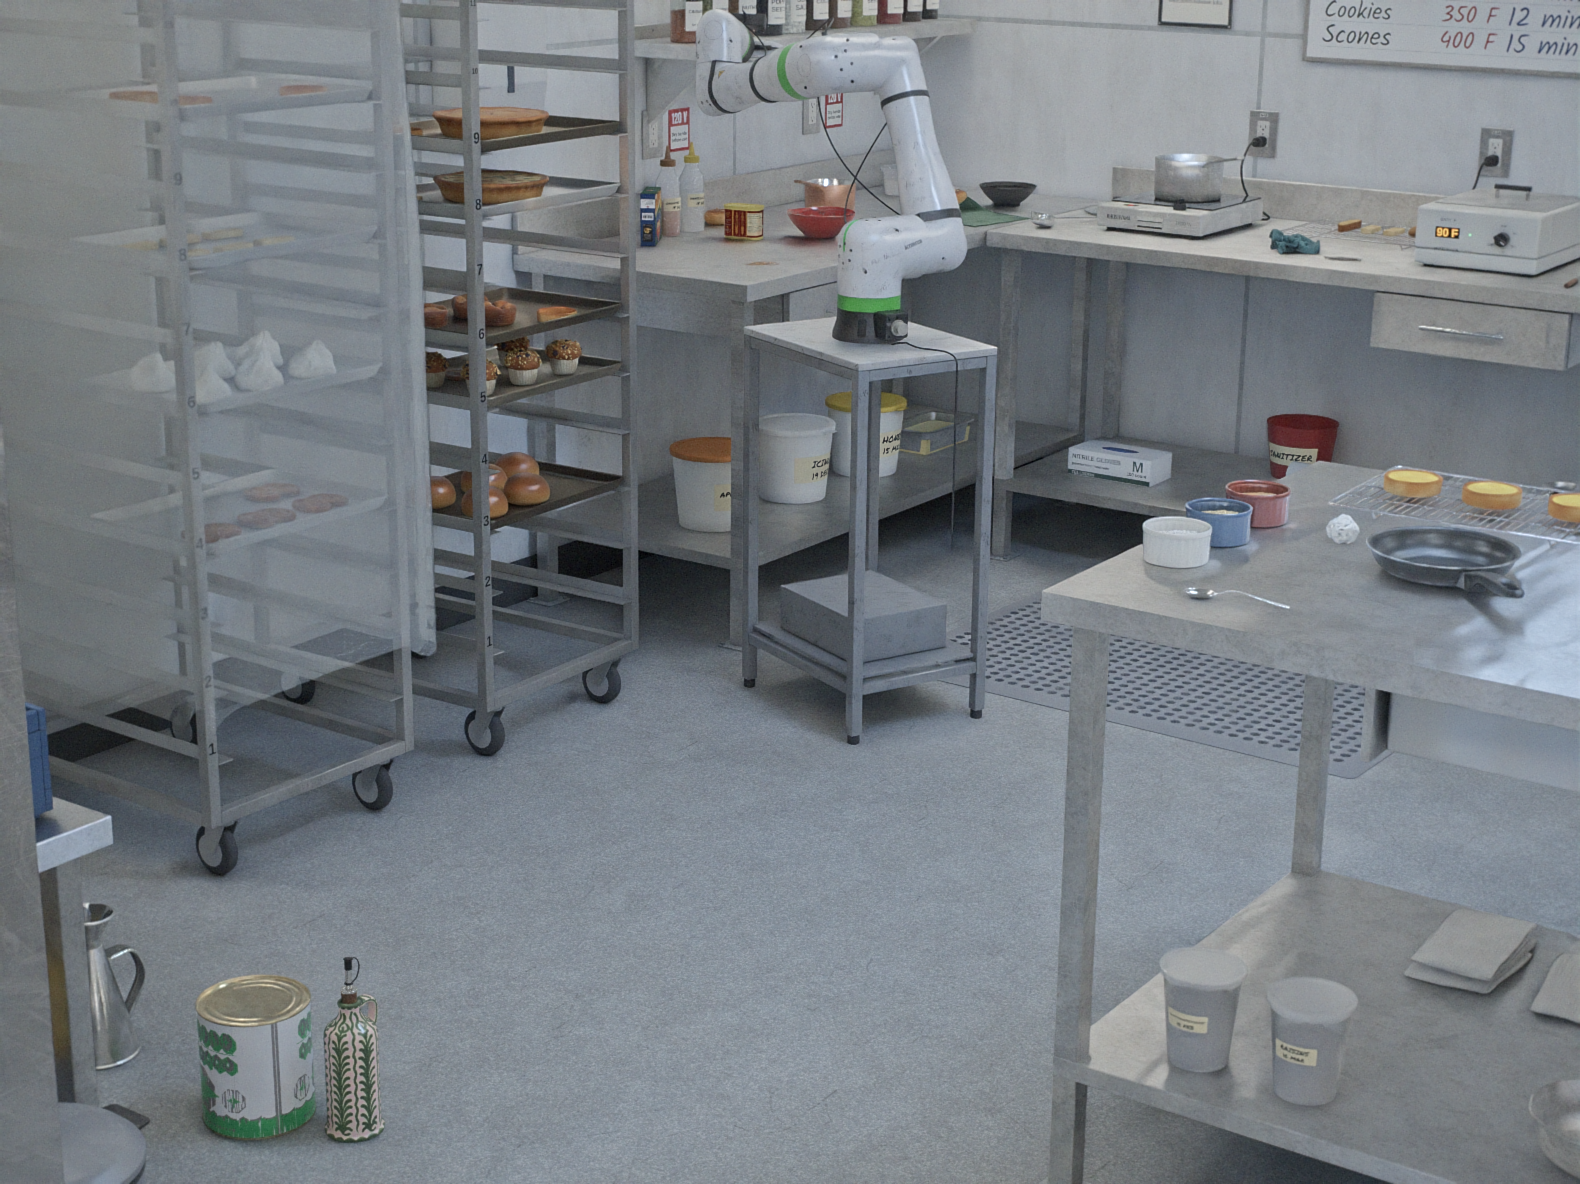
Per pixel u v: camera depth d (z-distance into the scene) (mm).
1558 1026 3564
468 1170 3576
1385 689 3011
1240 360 6861
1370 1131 3267
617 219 6260
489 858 4669
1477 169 6356
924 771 5129
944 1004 4102
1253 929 3873
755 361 5411
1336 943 3826
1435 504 3712
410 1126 3696
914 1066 3893
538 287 6003
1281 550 3462
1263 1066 3438
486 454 4947
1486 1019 3583
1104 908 4478
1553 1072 3430
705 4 6192
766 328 5385
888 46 5308
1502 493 3626
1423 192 6452
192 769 5098
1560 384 6359
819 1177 3567
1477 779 5117
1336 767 5151
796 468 6289
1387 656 3013
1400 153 6463
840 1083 3837
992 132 7148
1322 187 6583
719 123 6580
